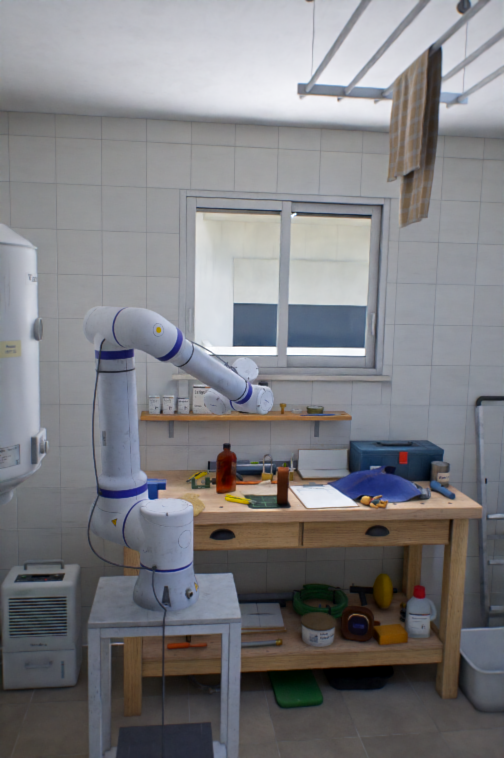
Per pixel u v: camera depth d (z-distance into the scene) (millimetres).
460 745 2555
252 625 2883
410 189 1513
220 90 2504
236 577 3267
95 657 1834
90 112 2854
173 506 1951
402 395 3251
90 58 2193
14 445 1849
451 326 3236
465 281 3215
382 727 2652
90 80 2421
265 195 3047
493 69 2208
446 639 2811
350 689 2890
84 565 3165
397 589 3383
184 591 1921
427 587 3402
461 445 3324
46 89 2542
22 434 1875
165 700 2795
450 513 2689
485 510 3220
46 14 1851
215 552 3237
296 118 2874
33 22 1909
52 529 3123
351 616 2836
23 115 2871
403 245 3154
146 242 3006
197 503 2602
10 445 1837
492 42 1300
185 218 3016
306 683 2893
